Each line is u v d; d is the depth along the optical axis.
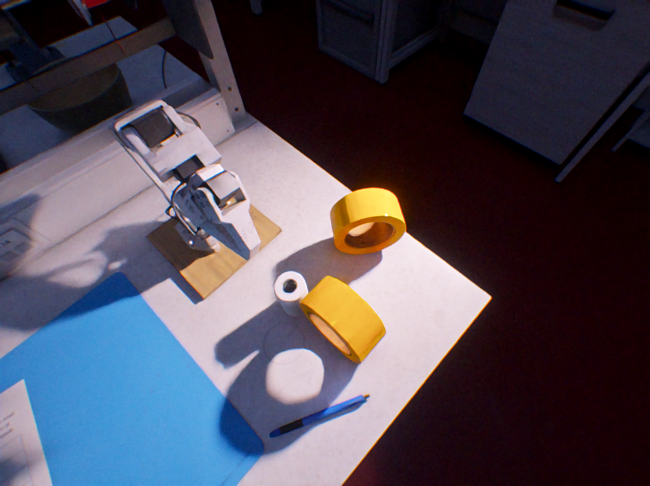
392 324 0.483
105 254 0.560
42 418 0.431
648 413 1.186
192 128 0.314
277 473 0.395
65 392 0.446
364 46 2.138
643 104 1.841
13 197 0.539
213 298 0.513
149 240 0.559
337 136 1.969
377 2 1.837
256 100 2.167
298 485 0.389
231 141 0.692
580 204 1.663
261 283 0.523
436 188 1.743
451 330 0.476
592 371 1.263
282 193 0.616
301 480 0.391
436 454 1.142
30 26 2.761
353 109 2.091
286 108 2.116
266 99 2.169
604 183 1.726
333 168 1.839
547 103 1.527
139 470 0.399
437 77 2.235
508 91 1.623
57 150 0.551
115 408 0.434
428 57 2.357
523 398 1.222
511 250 1.541
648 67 1.676
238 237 0.325
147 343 0.477
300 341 0.475
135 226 0.588
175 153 0.304
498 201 1.688
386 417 0.422
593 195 1.689
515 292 1.435
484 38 2.234
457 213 1.657
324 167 1.844
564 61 1.374
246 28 2.639
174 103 0.636
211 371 0.457
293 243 0.560
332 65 2.343
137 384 0.449
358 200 0.464
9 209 0.488
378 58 2.063
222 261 0.533
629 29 1.171
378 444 1.162
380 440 1.168
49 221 0.537
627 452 1.128
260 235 0.556
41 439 0.419
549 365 1.278
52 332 0.490
